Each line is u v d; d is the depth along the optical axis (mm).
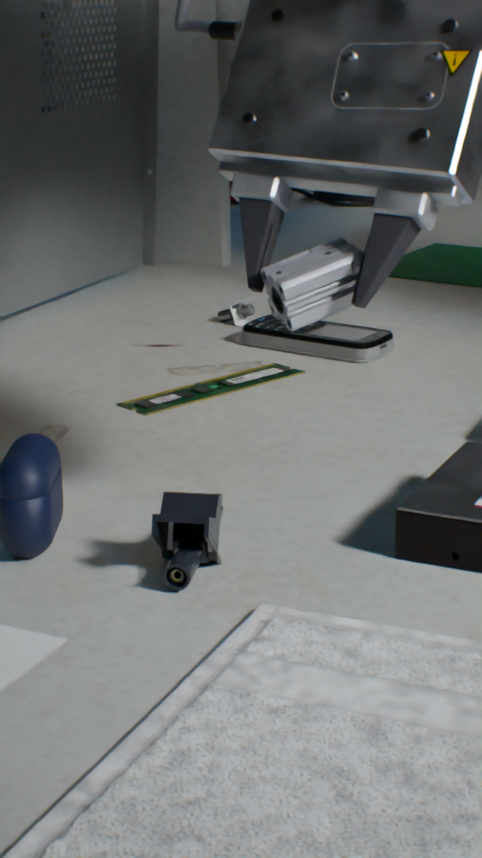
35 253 1101
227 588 624
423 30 628
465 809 451
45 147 1087
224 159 664
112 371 961
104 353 1006
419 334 1042
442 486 667
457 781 467
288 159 640
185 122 1259
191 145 1263
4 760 492
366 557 654
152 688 539
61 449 808
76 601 614
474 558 633
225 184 1270
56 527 666
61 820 449
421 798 457
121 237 1214
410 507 642
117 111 1172
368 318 1091
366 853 430
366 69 634
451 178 608
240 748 489
